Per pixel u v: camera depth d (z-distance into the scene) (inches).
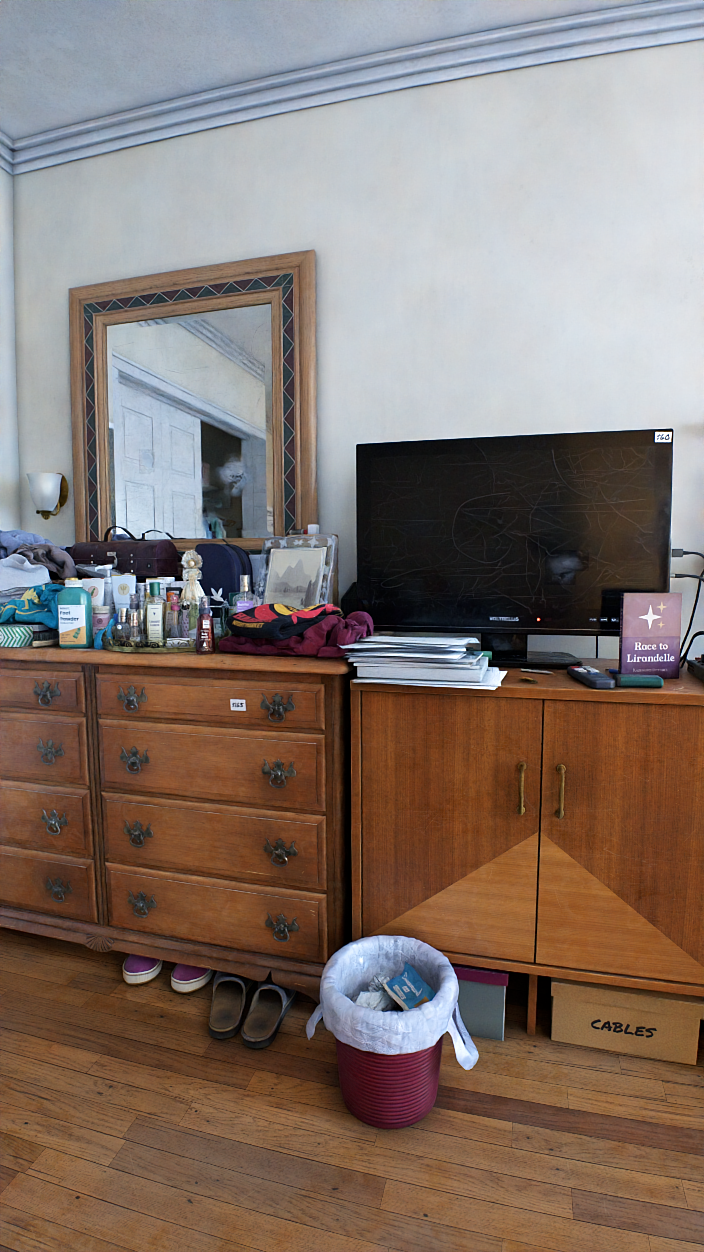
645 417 65.23
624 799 48.92
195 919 60.18
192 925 60.33
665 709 47.57
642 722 48.09
